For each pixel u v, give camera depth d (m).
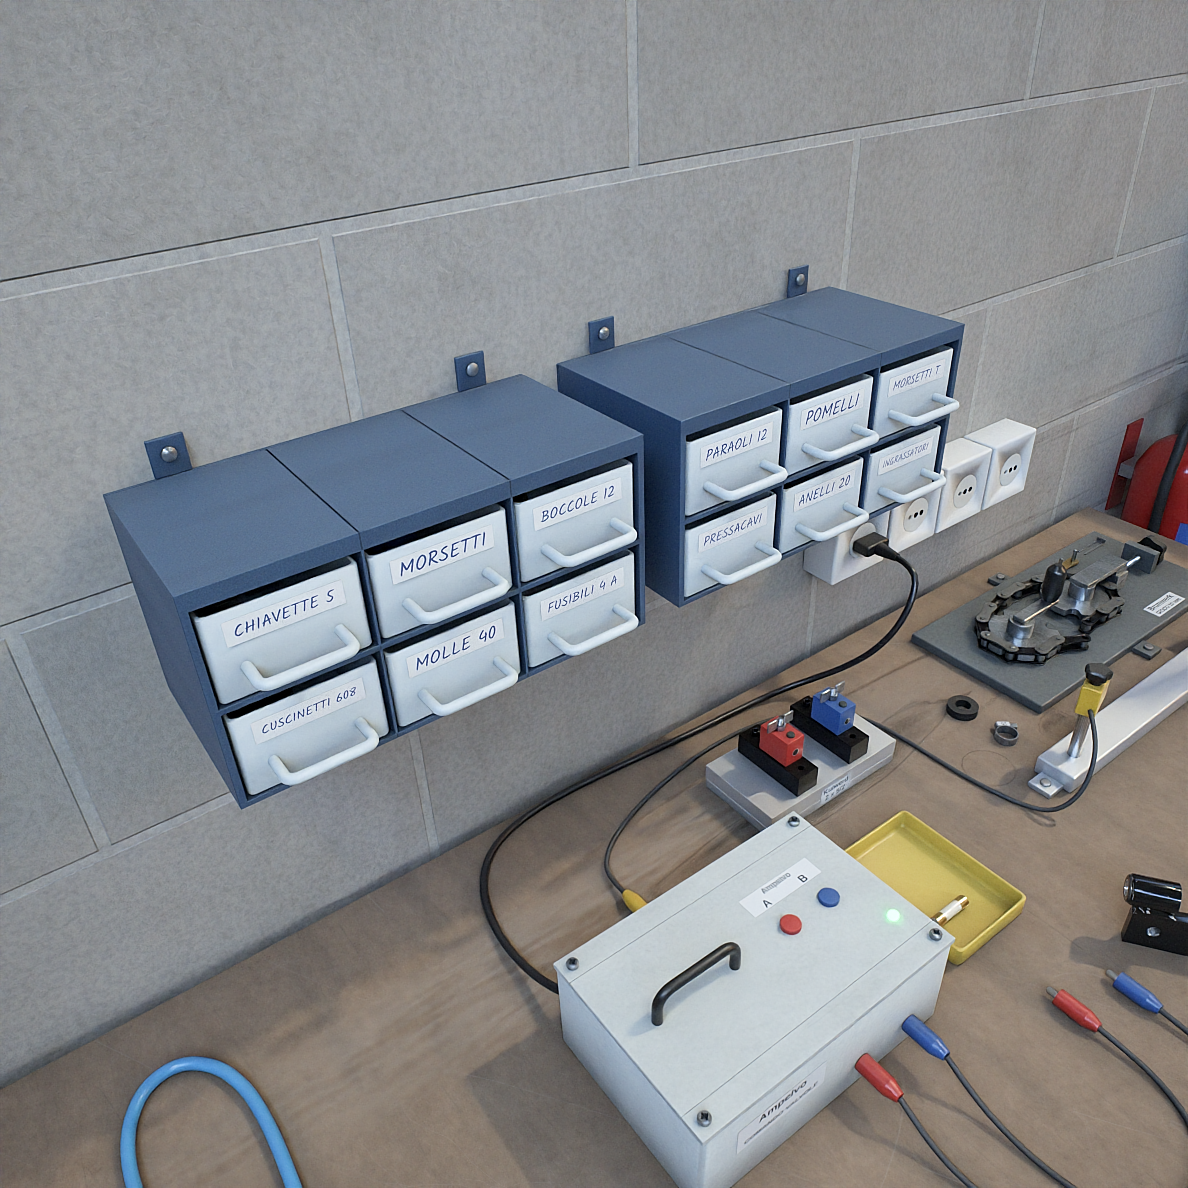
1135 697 1.024
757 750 0.939
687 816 0.936
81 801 0.693
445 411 0.697
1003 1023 0.743
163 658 0.648
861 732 0.951
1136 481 1.407
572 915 0.844
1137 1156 0.657
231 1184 0.665
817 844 0.783
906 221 0.952
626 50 0.698
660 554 0.745
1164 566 1.247
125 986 0.784
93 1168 0.677
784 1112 0.648
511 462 0.623
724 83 0.759
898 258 0.968
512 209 0.698
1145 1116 0.679
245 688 0.555
